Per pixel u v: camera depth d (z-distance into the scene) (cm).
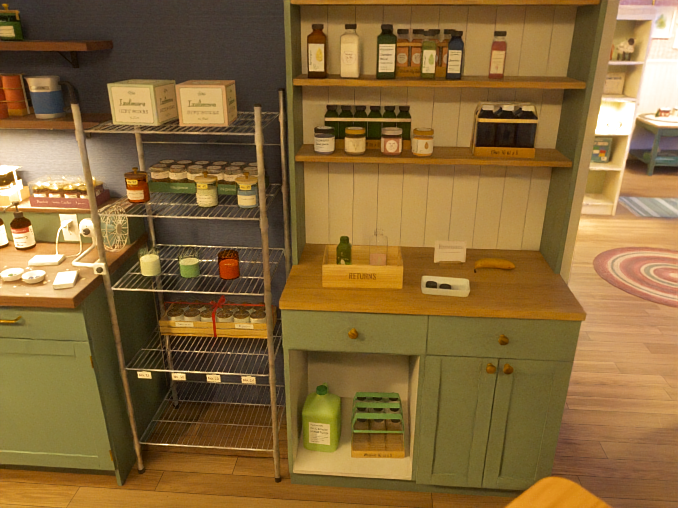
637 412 265.1
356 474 214.8
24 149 226.2
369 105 200.4
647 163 675.3
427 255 218.5
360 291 189.2
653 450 241.6
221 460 235.2
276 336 230.7
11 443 215.5
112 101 180.1
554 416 194.8
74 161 226.7
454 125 206.4
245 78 208.6
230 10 199.6
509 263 204.2
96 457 214.0
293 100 186.8
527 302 182.2
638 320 346.9
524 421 197.6
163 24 203.2
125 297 219.5
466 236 223.2
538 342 183.6
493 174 212.5
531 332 182.4
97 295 197.5
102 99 215.8
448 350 187.5
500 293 188.2
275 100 210.9
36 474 227.6
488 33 193.2
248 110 213.2
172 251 239.5
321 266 208.3
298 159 194.5
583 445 244.3
